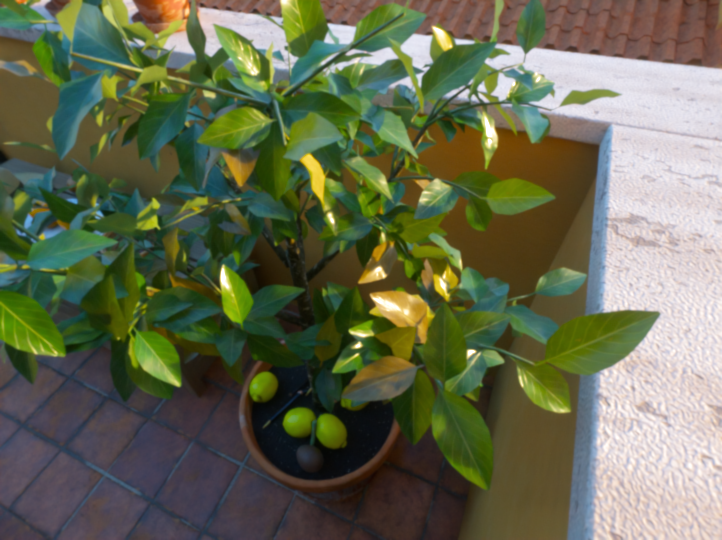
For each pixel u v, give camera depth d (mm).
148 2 1098
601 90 411
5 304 257
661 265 514
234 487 1312
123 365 413
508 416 994
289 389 1180
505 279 1168
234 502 1283
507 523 688
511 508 692
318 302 592
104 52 307
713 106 779
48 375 1604
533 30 508
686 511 334
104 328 336
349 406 1085
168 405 1505
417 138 577
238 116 296
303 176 451
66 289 330
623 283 496
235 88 430
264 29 1150
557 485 504
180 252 534
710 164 654
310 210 794
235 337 447
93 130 1505
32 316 262
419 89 314
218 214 454
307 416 1047
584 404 421
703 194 605
